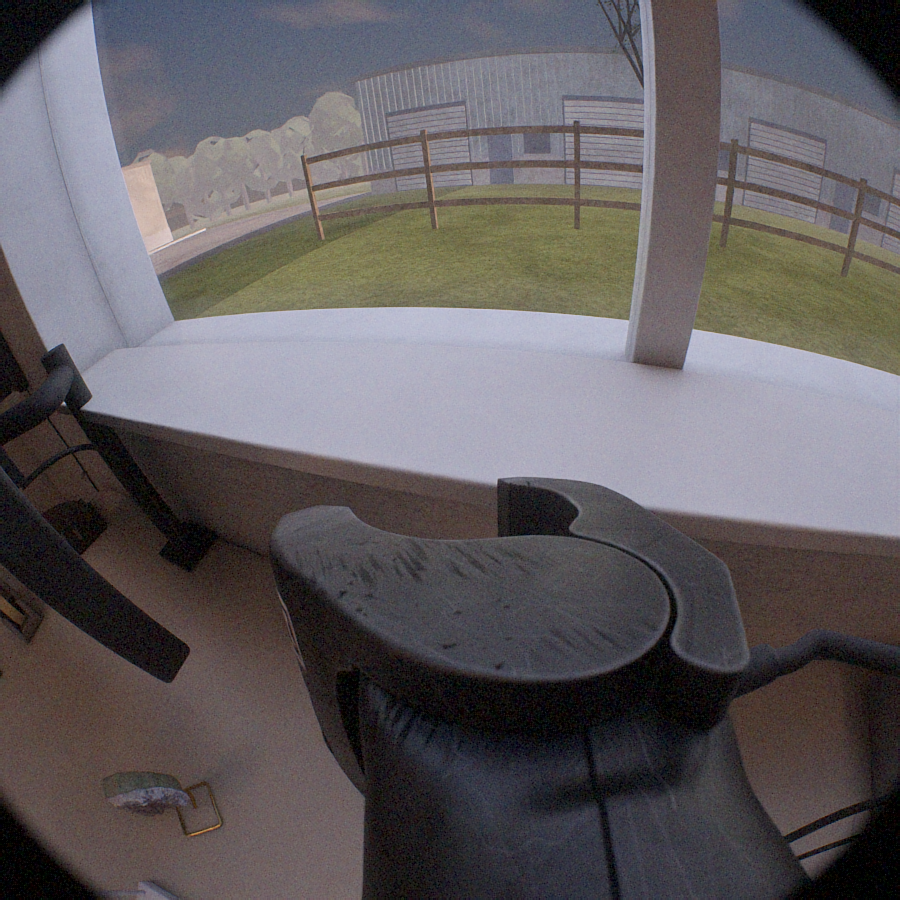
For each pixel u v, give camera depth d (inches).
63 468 31.78
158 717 12.50
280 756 11.77
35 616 15.23
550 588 2.39
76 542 20.13
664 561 2.52
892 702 6.97
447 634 2.01
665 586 2.32
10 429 9.00
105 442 14.17
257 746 12.03
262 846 8.80
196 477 16.54
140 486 16.28
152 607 17.12
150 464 18.06
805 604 9.39
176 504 20.51
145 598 17.55
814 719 9.29
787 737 9.24
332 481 12.54
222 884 7.23
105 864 6.30
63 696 12.30
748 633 11.38
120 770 10.13
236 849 8.53
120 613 7.22
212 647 15.49
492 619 2.12
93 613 6.47
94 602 6.53
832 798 6.42
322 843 9.16
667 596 2.11
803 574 8.59
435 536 12.74
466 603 2.30
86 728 11.29
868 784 5.94
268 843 8.93
